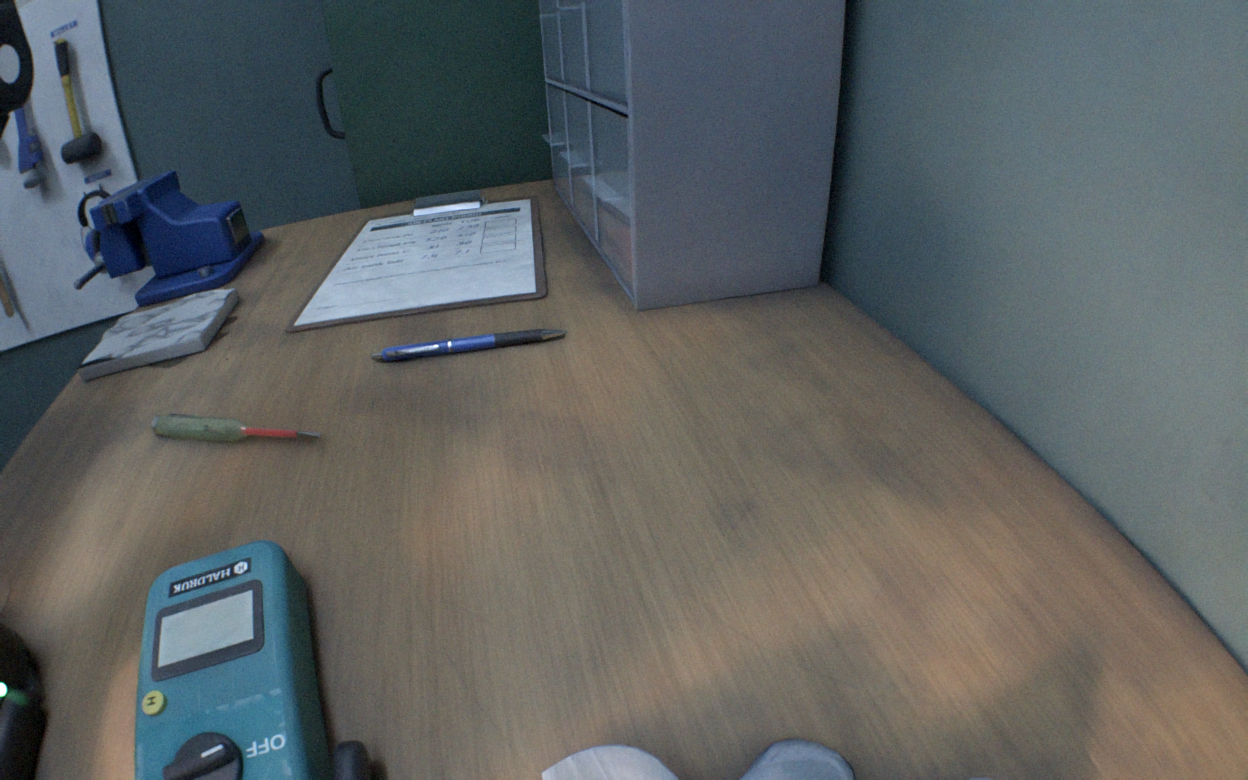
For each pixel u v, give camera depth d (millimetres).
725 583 229
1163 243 189
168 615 176
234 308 489
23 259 1038
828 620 210
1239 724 128
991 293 305
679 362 371
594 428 318
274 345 419
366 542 251
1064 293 253
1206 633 169
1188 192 170
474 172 782
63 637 189
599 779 150
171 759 131
